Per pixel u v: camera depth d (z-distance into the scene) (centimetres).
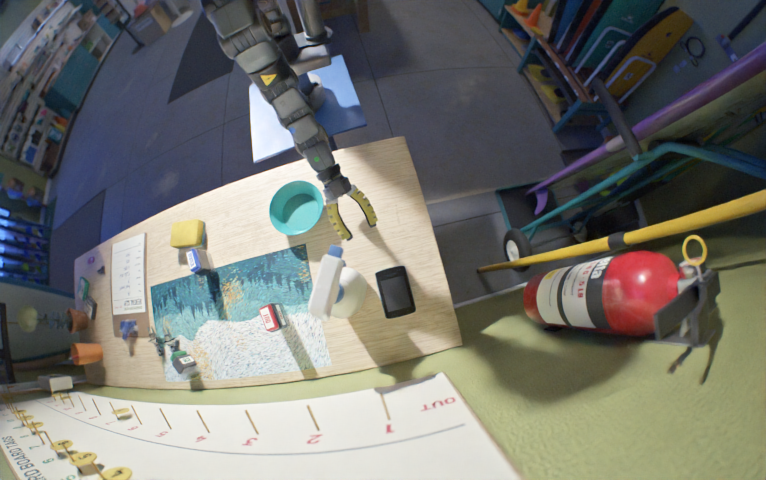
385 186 60.4
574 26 100.6
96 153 172.6
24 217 121.4
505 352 40.5
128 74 196.3
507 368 33.2
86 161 171.9
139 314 54.7
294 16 147.8
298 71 53.6
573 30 104.0
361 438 21.4
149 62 195.9
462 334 66.0
